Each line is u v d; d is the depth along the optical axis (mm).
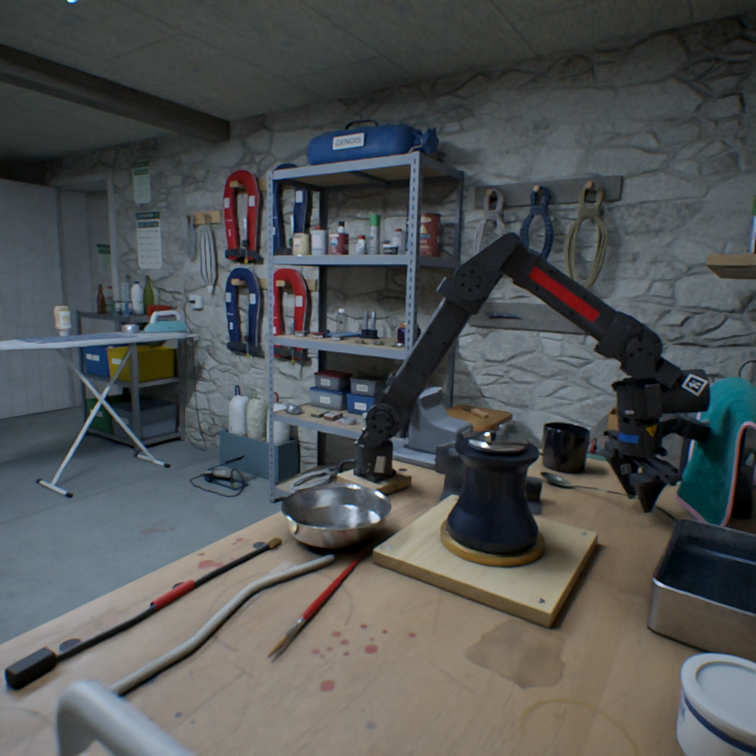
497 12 1993
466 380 2746
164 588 593
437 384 2843
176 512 2852
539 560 642
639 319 2264
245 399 3511
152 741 116
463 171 2605
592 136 2279
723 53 1997
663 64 2106
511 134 2467
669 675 481
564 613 568
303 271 3264
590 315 759
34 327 4683
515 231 2512
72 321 4972
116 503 2944
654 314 2231
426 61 2447
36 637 508
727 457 746
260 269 3464
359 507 787
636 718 431
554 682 468
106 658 482
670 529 776
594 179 2275
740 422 704
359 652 499
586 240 2343
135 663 477
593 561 679
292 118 3167
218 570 623
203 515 2825
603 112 2244
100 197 5128
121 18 2120
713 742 371
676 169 2125
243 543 700
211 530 2659
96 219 5120
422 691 454
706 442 800
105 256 5231
